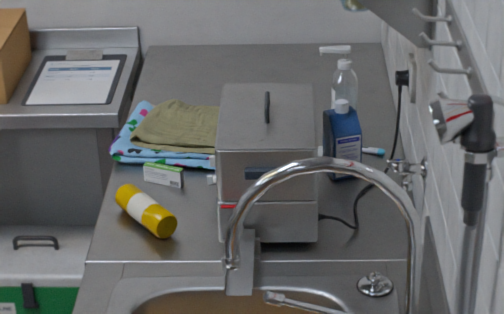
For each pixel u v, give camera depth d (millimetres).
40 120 2618
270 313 1961
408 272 1606
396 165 1979
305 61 2859
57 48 2985
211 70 2821
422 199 2054
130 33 2957
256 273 1985
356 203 2188
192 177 2313
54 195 3234
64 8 2943
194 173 2329
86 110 2624
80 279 2919
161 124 2478
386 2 1879
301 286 1941
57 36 2967
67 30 2957
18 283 2931
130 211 2137
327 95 2666
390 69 2690
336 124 2239
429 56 1924
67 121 2618
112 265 2019
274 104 2123
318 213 2077
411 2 1878
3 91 2652
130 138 2404
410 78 2137
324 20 2941
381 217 2148
